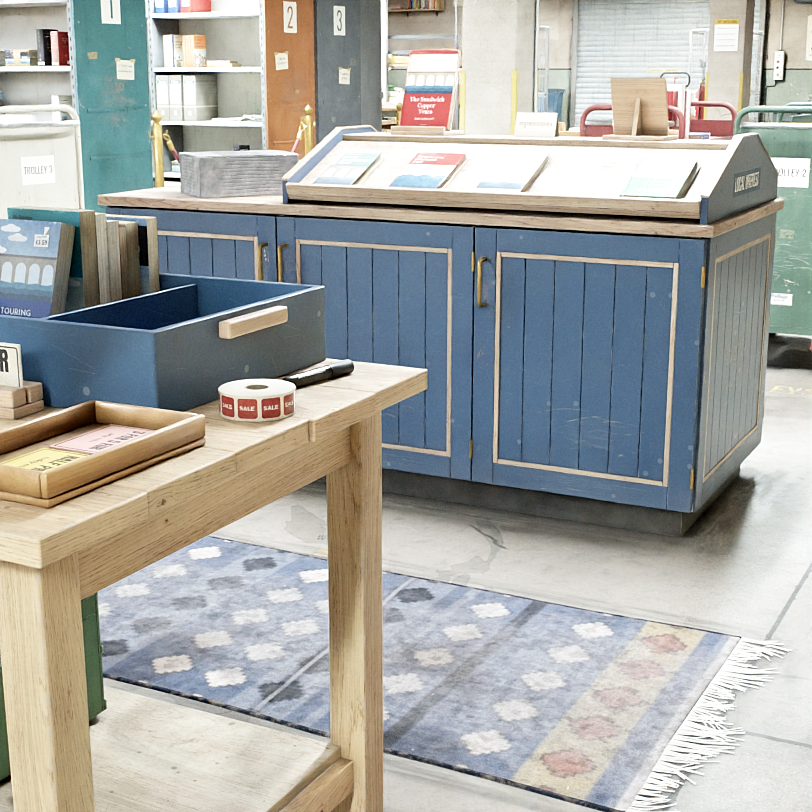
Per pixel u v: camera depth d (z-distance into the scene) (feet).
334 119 31.399
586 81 63.879
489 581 10.292
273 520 11.701
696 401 10.705
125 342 5.213
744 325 11.889
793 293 17.208
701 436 10.877
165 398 5.256
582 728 7.948
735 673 8.677
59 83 24.834
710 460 11.310
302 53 29.825
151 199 12.658
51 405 5.463
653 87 11.420
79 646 4.389
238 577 10.340
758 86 56.512
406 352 11.813
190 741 6.488
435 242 11.426
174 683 8.535
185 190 13.044
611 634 9.284
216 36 30.157
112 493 4.336
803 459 13.558
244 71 30.029
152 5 29.630
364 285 11.855
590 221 10.735
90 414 5.069
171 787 6.067
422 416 11.884
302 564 10.617
